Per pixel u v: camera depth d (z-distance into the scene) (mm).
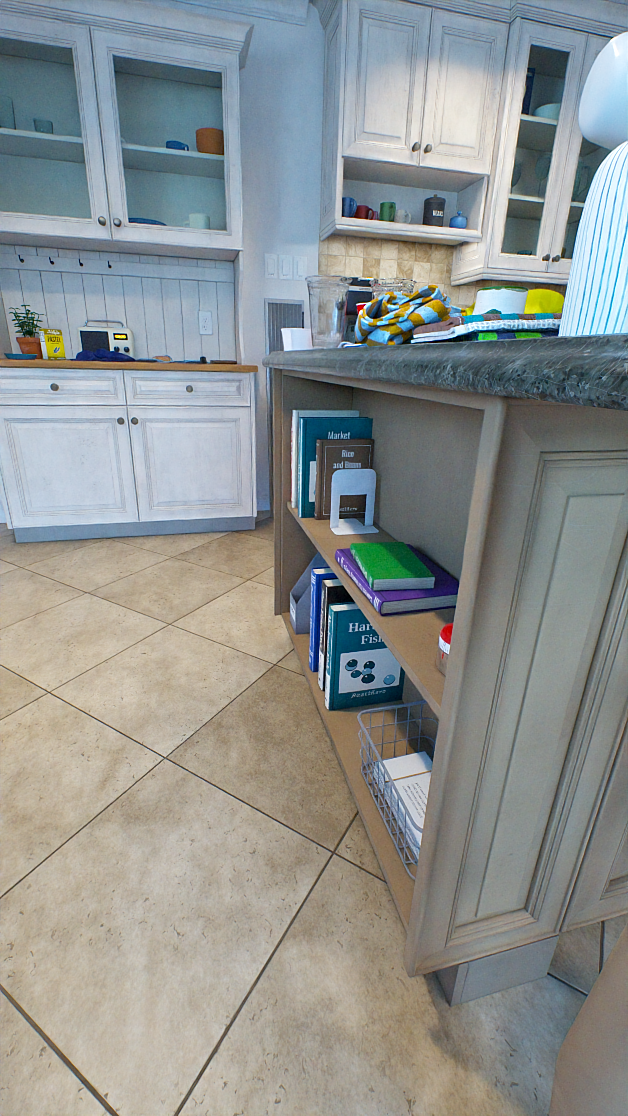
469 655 493
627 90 506
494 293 787
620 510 471
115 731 1246
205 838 975
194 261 2515
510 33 2250
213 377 2332
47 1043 680
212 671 1494
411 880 786
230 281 2573
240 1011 719
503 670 513
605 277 353
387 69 2190
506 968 729
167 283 2521
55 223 2098
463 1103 635
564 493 453
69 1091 636
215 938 808
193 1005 724
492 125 2375
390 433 1165
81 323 2492
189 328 2620
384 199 2622
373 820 887
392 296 708
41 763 1143
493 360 361
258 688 1422
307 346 1274
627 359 256
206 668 1507
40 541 2480
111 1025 700
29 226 2083
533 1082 655
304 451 1254
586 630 518
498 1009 728
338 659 1115
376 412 1241
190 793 1075
